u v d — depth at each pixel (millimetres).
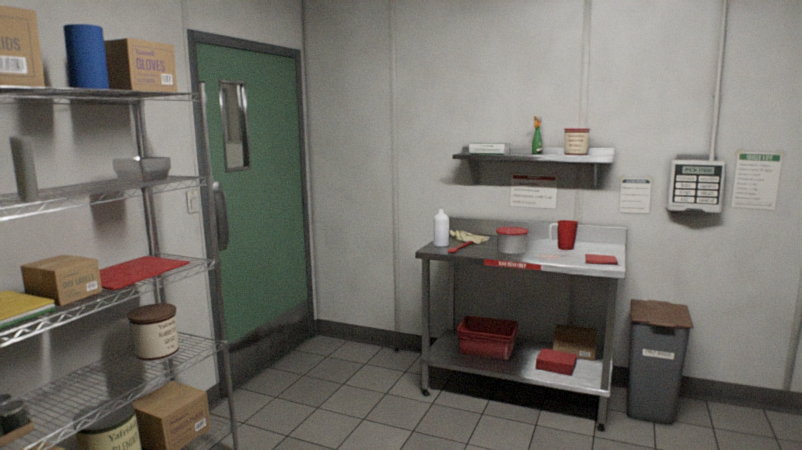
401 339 3730
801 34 2443
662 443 2560
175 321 2272
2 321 1548
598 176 2963
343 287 3845
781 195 2616
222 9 2836
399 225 3556
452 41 3159
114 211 2314
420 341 3669
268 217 3361
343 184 3671
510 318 3362
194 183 2750
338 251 3800
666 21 2675
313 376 3339
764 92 2558
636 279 2997
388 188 3534
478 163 3236
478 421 2810
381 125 3462
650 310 2762
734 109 2629
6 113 1855
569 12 2859
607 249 2870
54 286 1730
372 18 3338
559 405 2945
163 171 2127
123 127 2325
